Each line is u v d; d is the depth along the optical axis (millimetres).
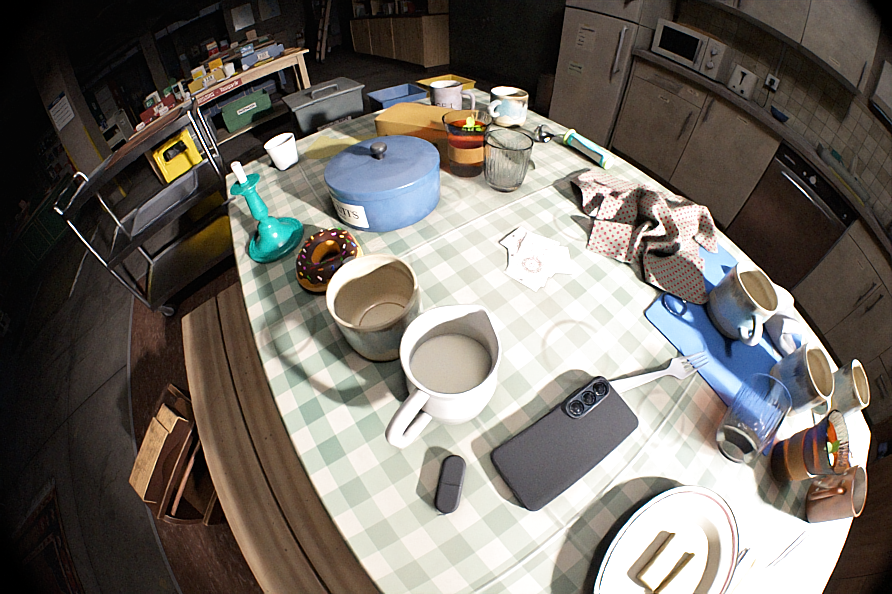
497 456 260
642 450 262
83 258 1644
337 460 266
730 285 301
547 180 519
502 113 617
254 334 346
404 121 521
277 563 387
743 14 614
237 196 530
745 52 870
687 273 392
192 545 637
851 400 176
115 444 796
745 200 1177
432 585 198
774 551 145
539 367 321
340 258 361
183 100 1559
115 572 388
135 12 1863
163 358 1092
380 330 263
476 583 199
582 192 466
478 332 256
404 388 310
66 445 679
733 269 303
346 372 320
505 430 284
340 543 428
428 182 414
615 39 1238
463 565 210
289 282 392
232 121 2086
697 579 160
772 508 183
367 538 223
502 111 613
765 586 116
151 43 3167
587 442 260
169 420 565
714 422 267
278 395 302
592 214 455
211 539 674
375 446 275
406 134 529
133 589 382
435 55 3164
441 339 282
